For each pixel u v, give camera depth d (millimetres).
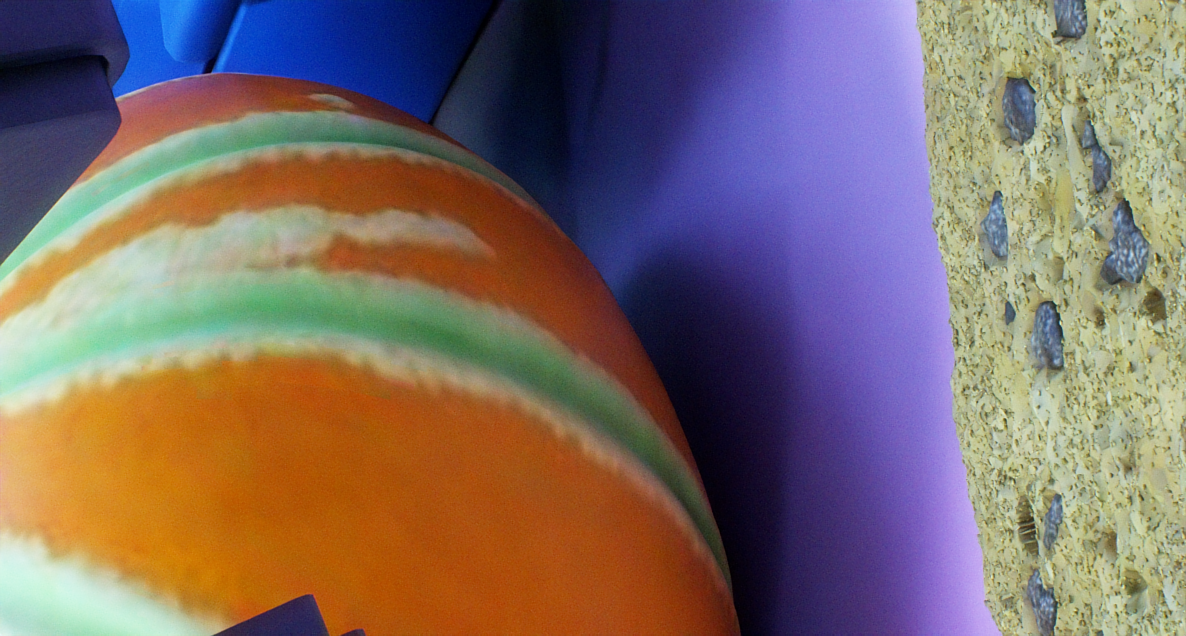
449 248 266
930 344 261
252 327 254
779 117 288
